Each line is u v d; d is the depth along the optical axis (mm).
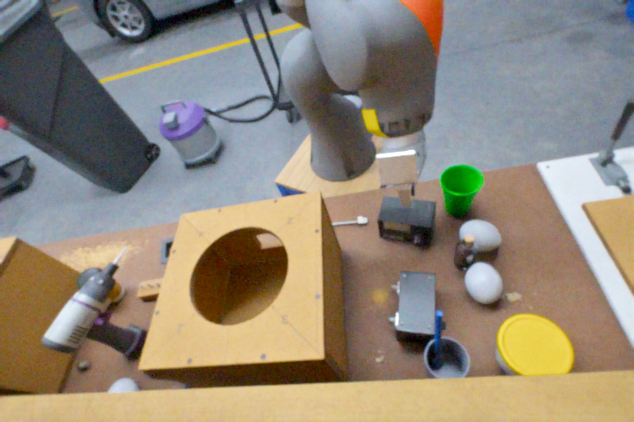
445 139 2040
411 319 595
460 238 735
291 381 590
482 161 1878
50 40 1868
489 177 803
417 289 622
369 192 872
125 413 431
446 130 2078
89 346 830
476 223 679
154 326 553
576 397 324
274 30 3478
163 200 2409
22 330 711
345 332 679
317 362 470
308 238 572
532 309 620
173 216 2287
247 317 744
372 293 717
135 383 710
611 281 601
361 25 388
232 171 2390
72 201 2697
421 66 425
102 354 807
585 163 745
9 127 2000
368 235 800
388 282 721
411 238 747
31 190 2955
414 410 352
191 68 3485
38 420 457
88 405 451
